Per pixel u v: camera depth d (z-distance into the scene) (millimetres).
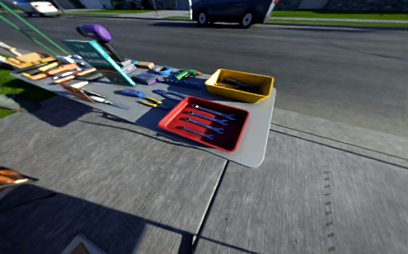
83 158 933
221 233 624
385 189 755
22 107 1250
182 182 801
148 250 586
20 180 795
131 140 1046
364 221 650
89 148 995
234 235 619
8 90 1626
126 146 1004
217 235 619
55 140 1058
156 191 765
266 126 328
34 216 685
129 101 418
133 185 792
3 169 880
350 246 586
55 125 1186
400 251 572
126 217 676
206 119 345
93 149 988
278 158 910
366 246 585
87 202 729
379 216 663
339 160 892
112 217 677
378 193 740
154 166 880
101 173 850
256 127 326
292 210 688
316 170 844
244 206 704
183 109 378
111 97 436
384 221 649
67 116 1276
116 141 1041
